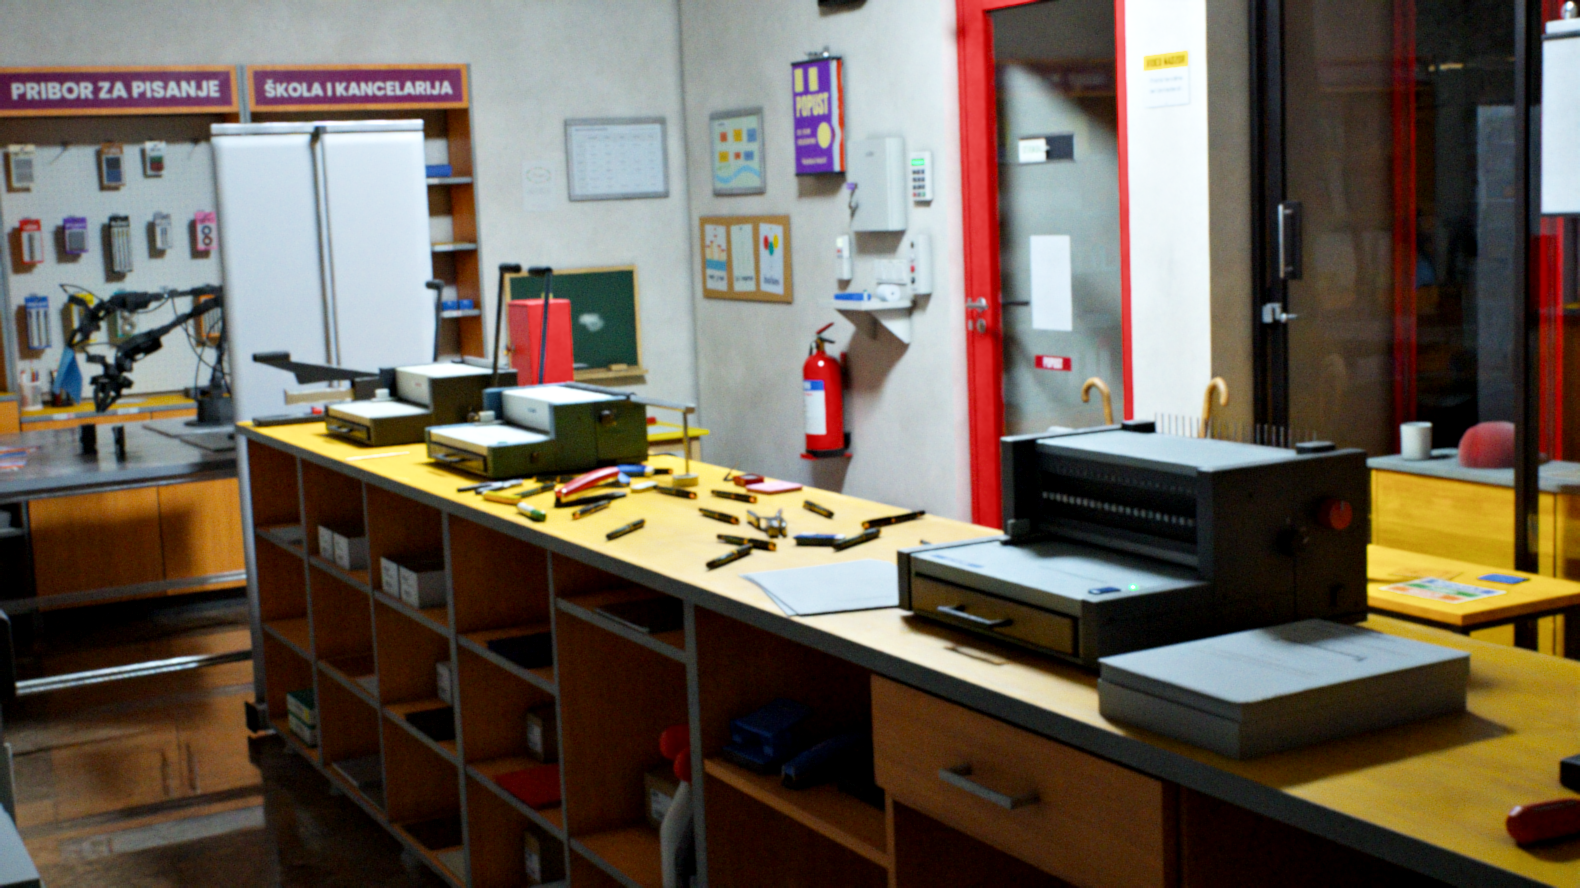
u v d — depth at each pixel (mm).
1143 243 5851
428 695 4428
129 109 7151
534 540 3347
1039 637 2257
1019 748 2111
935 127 6780
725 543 3116
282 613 5359
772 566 2906
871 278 7255
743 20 7943
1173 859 1917
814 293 7645
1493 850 1572
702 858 2918
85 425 5847
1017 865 2501
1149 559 2404
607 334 8424
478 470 4009
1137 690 1969
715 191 8284
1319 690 1881
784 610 2583
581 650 3393
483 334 7857
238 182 5422
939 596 2439
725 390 8413
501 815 3934
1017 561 2428
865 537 3069
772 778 2776
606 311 8412
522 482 3844
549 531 3303
